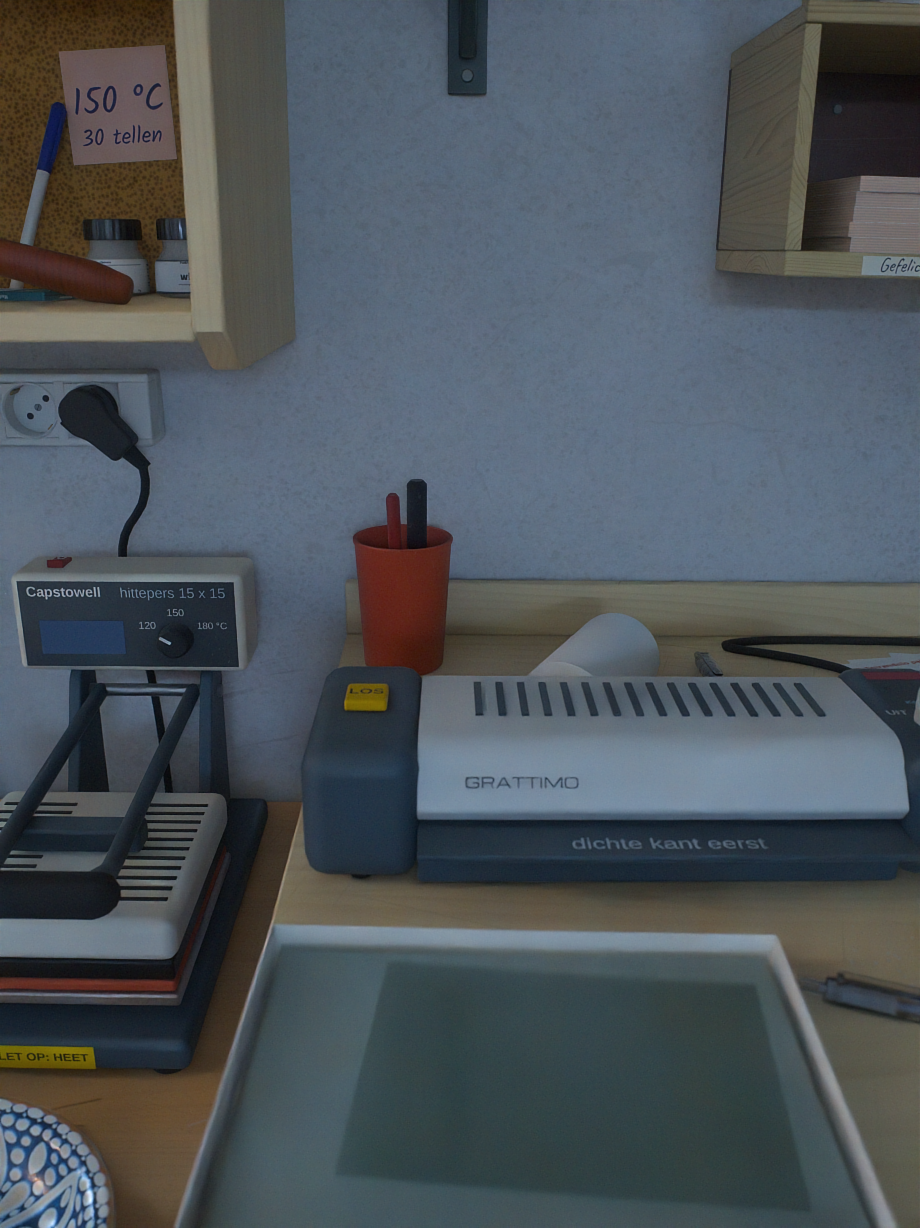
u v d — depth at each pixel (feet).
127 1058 1.963
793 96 1.988
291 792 3.070
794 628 2.837
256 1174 1.133
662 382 2.695
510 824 1.692
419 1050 1.318
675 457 2.759
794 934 1.602
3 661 2.924
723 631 2.837
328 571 2.850
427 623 2.514
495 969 1.471
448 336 2.650
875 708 1.841
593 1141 1.183
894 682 1.928
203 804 2.343
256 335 2.097
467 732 1.717
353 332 2.644
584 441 2.742
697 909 1.663
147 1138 1.859
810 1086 1.263
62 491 2.768
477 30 2.400
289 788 3.065
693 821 1.705
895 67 2.346
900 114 2.465
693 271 2.605
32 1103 1.804
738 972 1.467
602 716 1.786
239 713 2.985
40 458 2.738
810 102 1.961
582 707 1.824
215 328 1.806
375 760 1.641
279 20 2.322
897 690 1.893
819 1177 1.134
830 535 2.834
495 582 2.795
